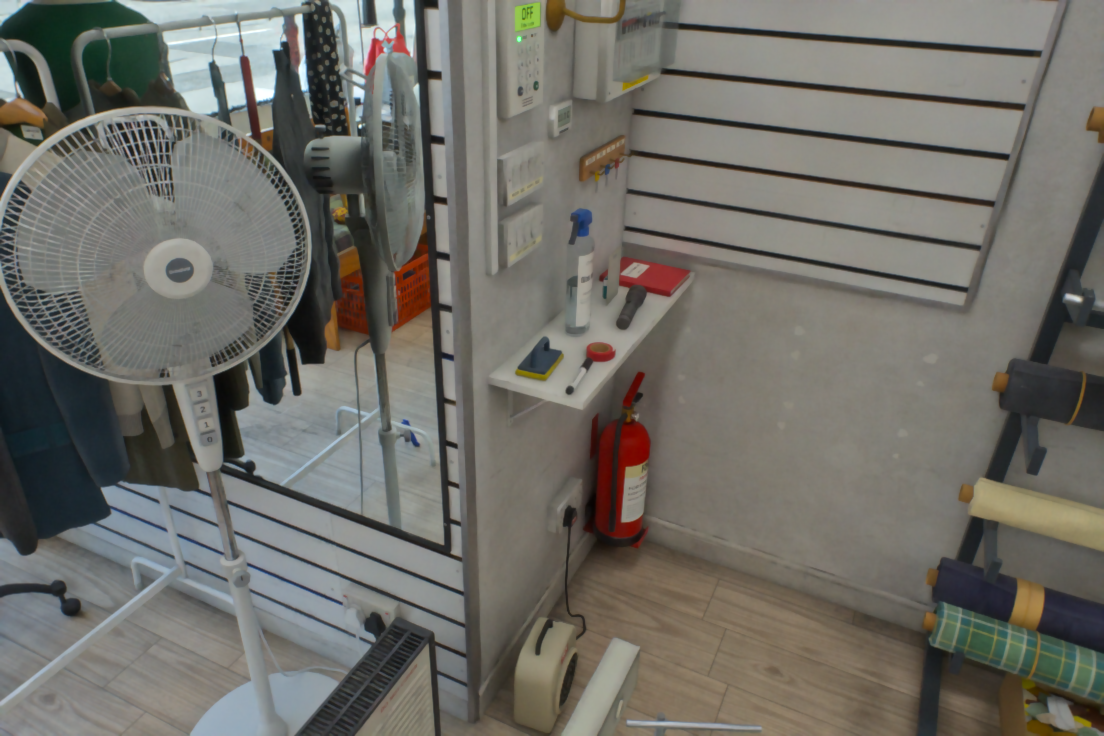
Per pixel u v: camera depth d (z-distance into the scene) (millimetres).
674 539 2555
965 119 1692
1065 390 1629
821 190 1880
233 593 1673
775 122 1858
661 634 2277
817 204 1898
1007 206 1746
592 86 1635
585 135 1776
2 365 1549
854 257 1915
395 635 1713
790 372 2137
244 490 2000
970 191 1747
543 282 1758
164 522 2240
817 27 1736
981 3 1595
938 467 2074
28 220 1110
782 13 1754
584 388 1586
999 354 1887
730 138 1918
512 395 1744
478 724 2014
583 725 391
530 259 1671
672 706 2073
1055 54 1595
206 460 1492
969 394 1958
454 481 1652
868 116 1769
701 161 1988
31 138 1597
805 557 2377
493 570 1892
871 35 1699
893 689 2139
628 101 1962
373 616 1912
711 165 1973
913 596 2276
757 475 2324
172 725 1994
